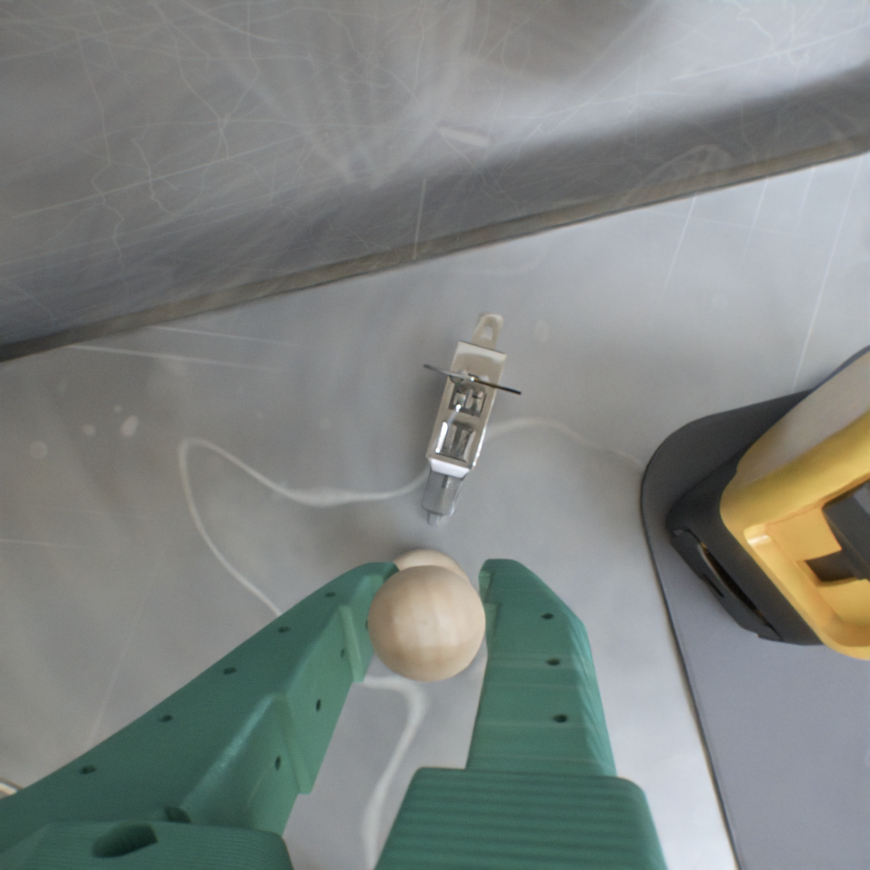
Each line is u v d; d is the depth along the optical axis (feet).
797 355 0.611
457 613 0.234
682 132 0.596
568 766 0.229
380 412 0.605
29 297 0.592
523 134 0.541
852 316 0.614
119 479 0.599
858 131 0.680
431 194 0.595
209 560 0.595
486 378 0.557
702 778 0.584
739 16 0.471
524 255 0.616
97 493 0.598
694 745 0.586
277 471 0.601
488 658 0.289
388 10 0.388
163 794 0.231
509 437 0.604
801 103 0.600
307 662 0.304
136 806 0.225
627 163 0.626
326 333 0.610
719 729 0.580
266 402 0.605
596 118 0.544
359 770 0.583
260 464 0.601
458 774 0.186
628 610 0.594
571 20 0.432
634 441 0.605
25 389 0.604
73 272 0.571
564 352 0.610
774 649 0.585
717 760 0.578
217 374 0.607
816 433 0.428
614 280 0.615
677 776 0.584
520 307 0.613
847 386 0.484
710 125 0.596
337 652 0.339
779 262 0.618
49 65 0.371
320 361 0.608
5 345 0.666
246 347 0.609
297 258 0.646
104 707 0.585
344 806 0.580
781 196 0.622
